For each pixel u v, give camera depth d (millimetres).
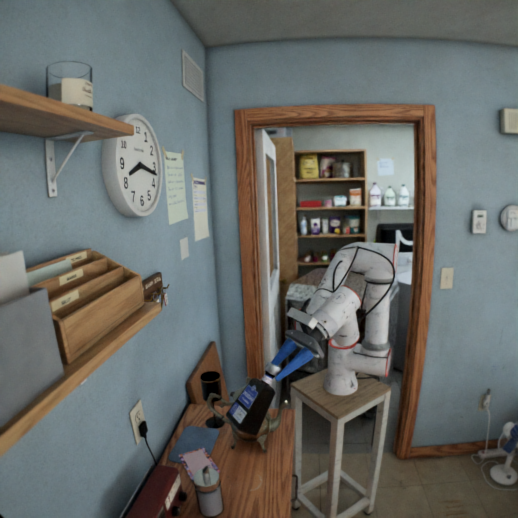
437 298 1716
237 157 1690
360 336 2319
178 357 1252
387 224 3602
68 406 613
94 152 734
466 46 1448
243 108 1654
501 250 1624
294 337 891
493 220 1601
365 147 3963
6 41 436
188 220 1405
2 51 433
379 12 1246
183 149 1339
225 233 1788
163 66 1105
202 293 1587
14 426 297
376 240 3754
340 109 1585
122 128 604
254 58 1597
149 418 976
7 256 352
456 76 1488
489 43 1421
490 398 1782
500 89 1467
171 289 1210
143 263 994
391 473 1817
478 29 1291
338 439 1255
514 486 1520
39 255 562
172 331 1205
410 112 1543
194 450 1023
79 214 685
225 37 1503
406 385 1861
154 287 1031
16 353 328
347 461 1964
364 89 1564
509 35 1294
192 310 1436
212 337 1738
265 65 1598
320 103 1605
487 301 1684
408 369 1840
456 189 1599
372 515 1533
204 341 1596
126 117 803
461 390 1798
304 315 847
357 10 1241
